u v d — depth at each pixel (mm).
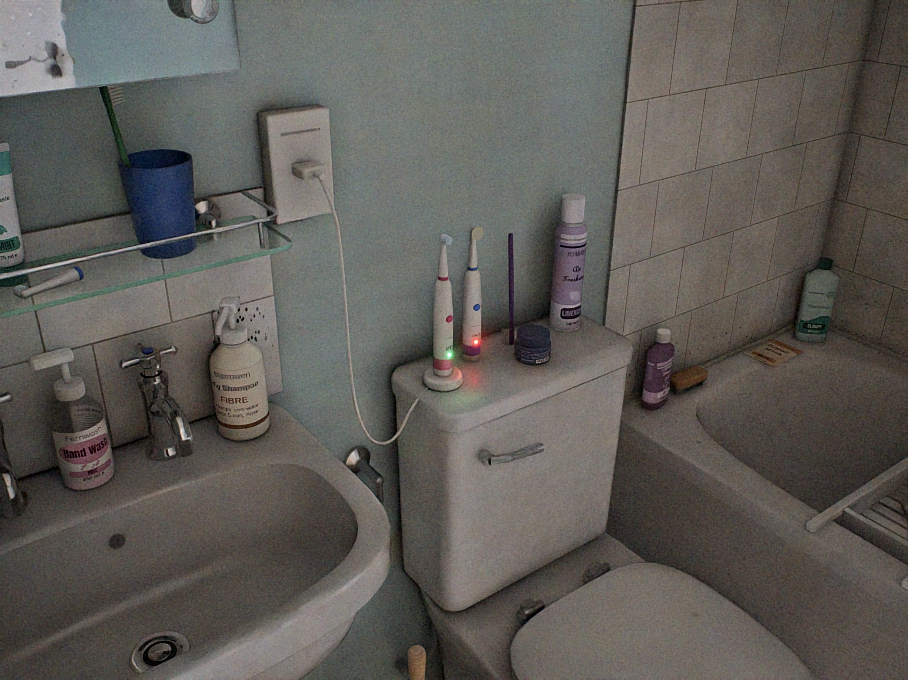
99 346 1067
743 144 1700
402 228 1287
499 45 1268
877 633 1381
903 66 1779
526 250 1460
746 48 1596
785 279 1987
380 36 1146
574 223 1386
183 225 969
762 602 1561
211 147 1065
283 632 870
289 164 1103
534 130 1370
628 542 1821
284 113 1077
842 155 1934
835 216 1989
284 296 1208
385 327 1338
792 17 1643
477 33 1237
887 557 1373
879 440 1950
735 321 1926
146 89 993
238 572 1121
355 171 1201
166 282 1088
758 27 1594
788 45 1668
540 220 1453
